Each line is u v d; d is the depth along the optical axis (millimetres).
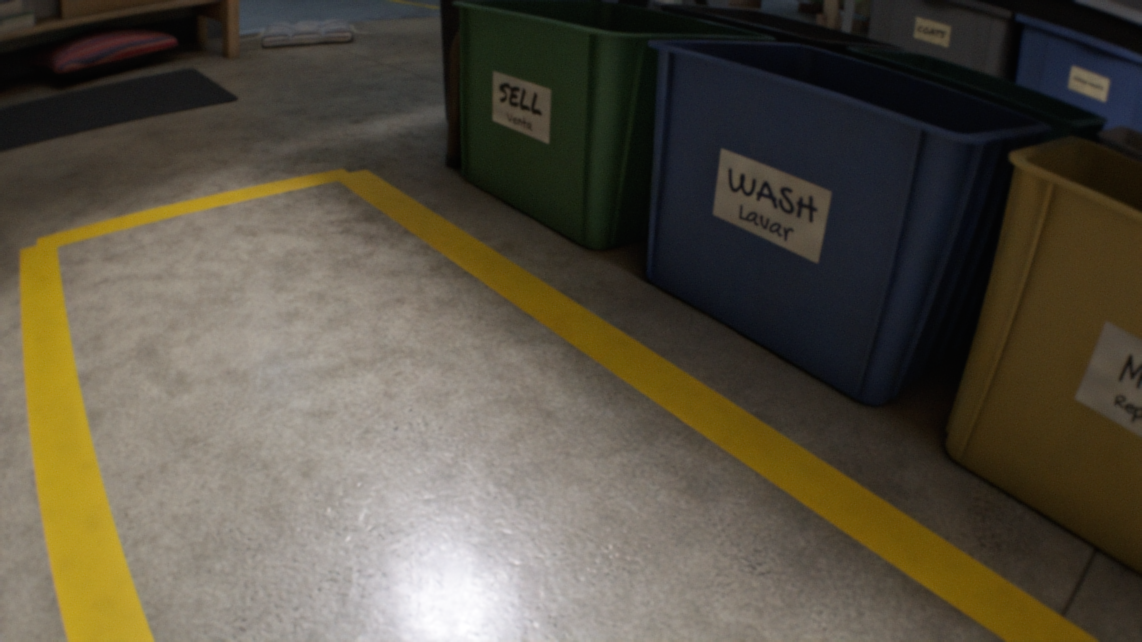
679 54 697
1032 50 1829
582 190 882
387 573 451
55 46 1823
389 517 497
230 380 617
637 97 821
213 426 559
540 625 427
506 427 599
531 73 906
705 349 732
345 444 561
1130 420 442
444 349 695
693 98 715
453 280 821
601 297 813
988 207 627
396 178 1109
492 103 995
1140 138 866
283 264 826
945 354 739
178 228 899
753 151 678
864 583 466
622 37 767
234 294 755
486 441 581
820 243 648
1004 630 419
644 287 843
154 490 484
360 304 757
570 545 490
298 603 419
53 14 2004
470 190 1081
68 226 888
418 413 605
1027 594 447
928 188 545
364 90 1654
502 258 878
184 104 1500
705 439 604
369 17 2993
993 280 545
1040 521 519
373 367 658
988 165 573
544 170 943
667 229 802
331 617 413
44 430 517
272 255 845
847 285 638
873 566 480
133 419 551
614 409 633
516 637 417
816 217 643
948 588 457
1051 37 1763
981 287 706
